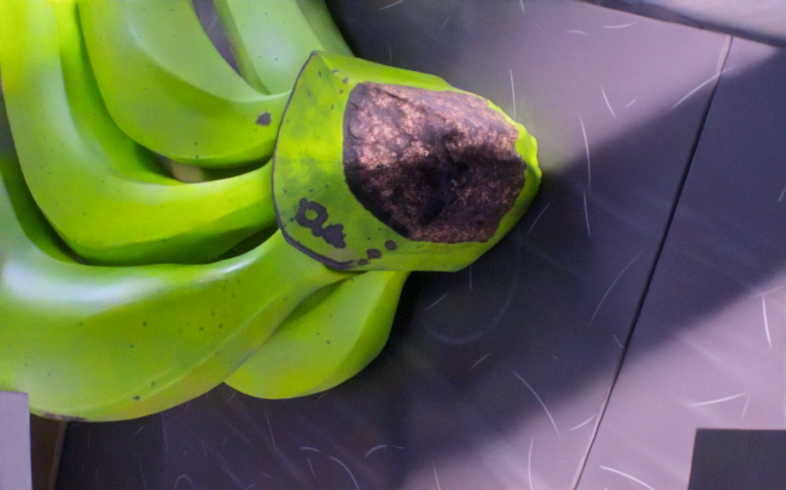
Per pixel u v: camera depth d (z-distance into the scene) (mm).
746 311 297
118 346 354
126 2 401
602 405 334
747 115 298
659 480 317
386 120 341
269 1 416
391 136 342
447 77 387
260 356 403
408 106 338
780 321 289
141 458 543
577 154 343
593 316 337
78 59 423
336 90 346
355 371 401
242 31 415
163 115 381
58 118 407
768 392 291
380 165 342
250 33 413
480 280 373
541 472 351
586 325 339
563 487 344
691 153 312
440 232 342
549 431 349
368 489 414
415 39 400
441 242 345
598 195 337
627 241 328
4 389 387
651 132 322
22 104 419
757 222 295
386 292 376
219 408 491
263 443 465
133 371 355
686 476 310
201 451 501
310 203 345
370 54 418
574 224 344
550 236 351
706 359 307
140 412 367
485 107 352
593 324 337
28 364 366
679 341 314
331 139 345
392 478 404
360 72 353
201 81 380
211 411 496
